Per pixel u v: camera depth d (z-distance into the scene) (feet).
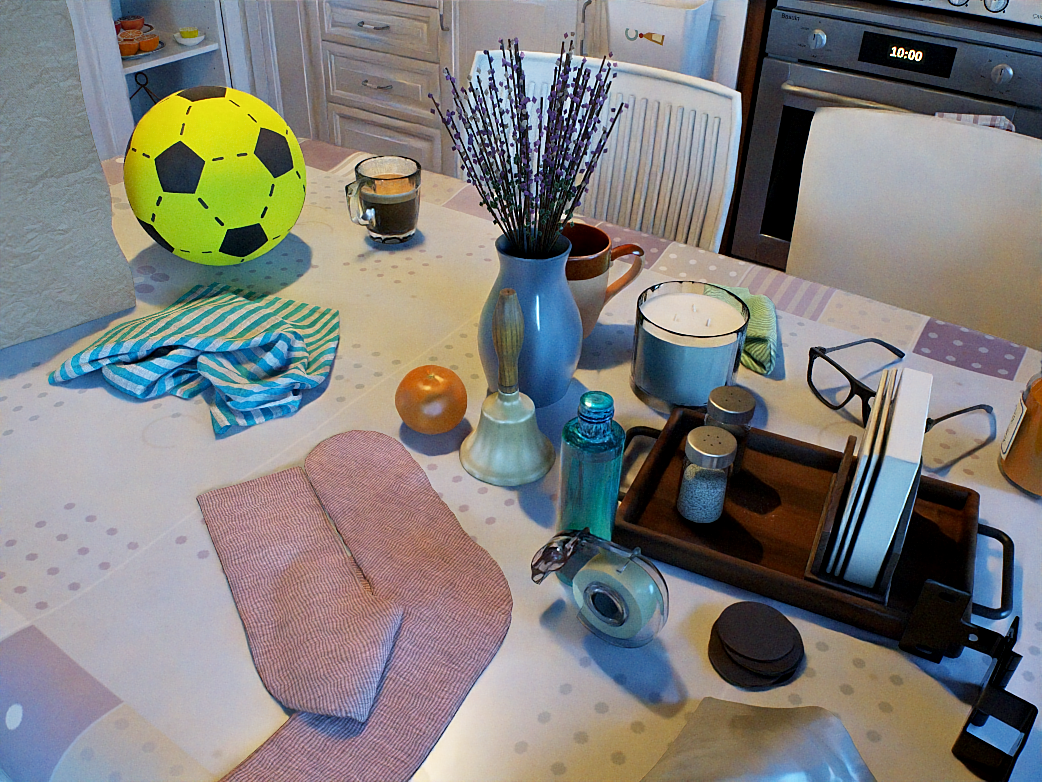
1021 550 2.268
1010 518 2.367
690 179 4.316
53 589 2.071
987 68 5.679
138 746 1.722
